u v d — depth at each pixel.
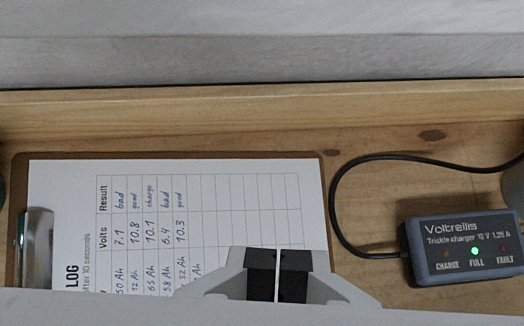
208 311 0.105
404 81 0.520
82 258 0.490
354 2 0.202
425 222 0.517
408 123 0.591
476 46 0.490
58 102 0.453
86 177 0.511
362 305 0.125
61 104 0.455
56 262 0.485
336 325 0.103
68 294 0.110
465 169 0.531
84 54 0.424
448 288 0.551
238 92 0.485
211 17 0.200
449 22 0.223
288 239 0.530
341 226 0.549
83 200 0.505
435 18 0.219
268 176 0.544
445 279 0.507
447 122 0.602
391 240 0.554
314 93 0.499
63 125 0.492
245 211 0.530
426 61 0.504
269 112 0.521
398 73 0.520
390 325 0.103
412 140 0.591
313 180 0.552
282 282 0.145
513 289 0.564
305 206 0.542
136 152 0.528
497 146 0.608
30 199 0.496
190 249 0.510
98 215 0.503
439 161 0.554
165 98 0.471
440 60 0.506
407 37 0.460
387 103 0.535
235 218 0.526
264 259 0.149
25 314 0.101
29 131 0.495
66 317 0.101
